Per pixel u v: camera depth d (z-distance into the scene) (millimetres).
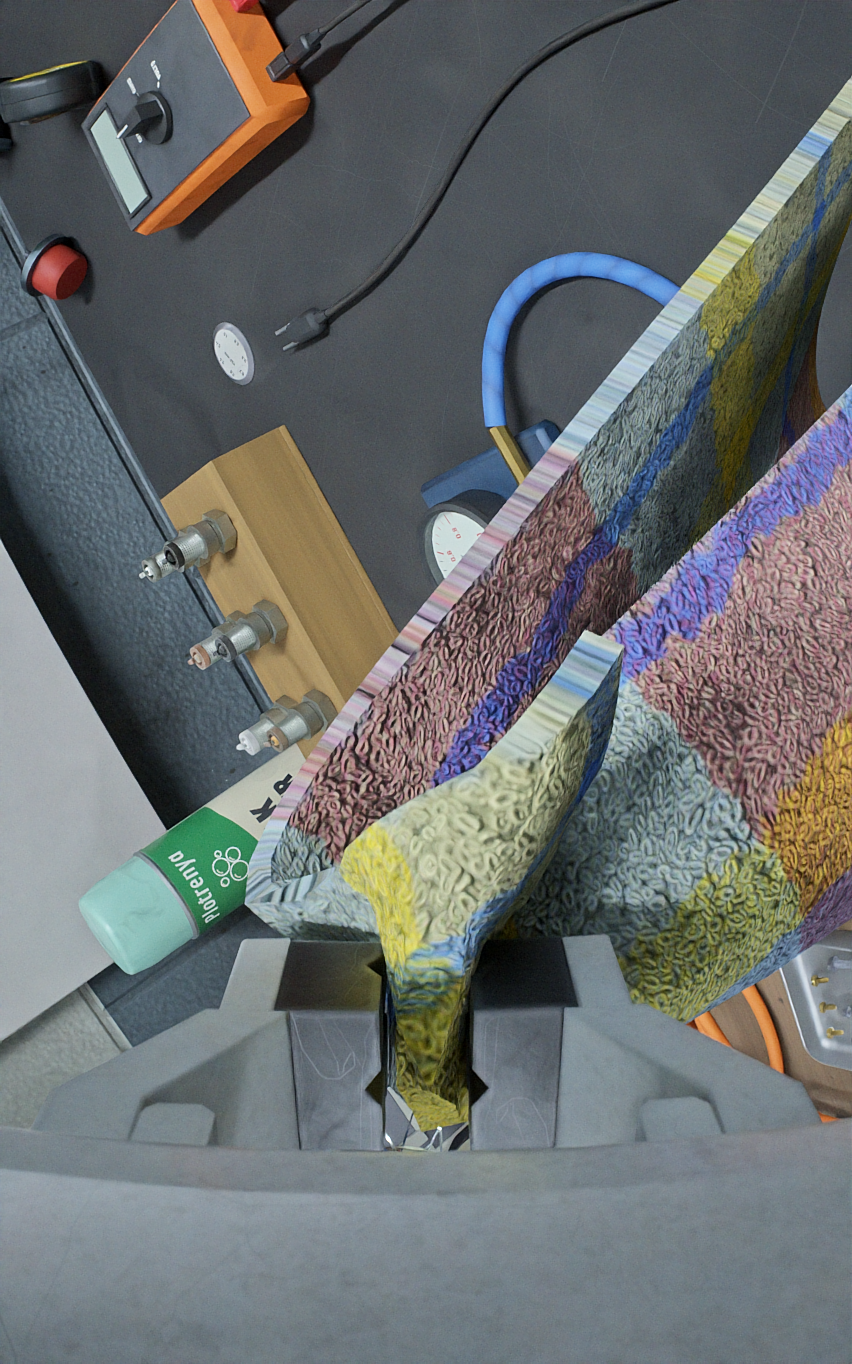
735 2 260
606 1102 88
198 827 650
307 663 583
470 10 332
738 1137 60
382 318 467
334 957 103
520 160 360
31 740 662
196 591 768
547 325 398
